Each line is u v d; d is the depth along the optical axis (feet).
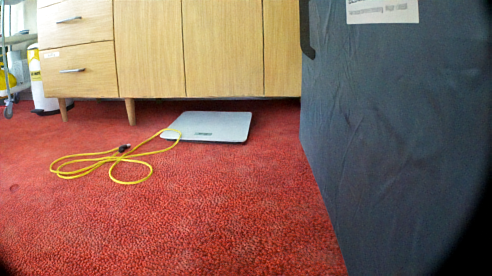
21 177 1.830
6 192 1.528
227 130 2.951
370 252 0.765
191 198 1.809
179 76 2.976
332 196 1.410
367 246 0.808
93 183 1.936
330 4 1.448
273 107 4.024
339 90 1.391
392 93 0.774
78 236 1.268
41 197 1.601
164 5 2.800
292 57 2.799
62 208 1.525
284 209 1.620
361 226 0.918
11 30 4.800
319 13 1.729
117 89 3.098
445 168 0.436
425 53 0.553
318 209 1.567
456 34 0.398
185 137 2.784
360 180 1.019
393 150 0.747
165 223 1.514
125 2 2.831
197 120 3.327
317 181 1.813
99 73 3.076
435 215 0.432
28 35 4.098
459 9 0.368
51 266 0.941
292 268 1.084
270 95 2.924
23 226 1.198
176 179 2.078
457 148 0.397
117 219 1.509
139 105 4.415
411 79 0.642
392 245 0.616
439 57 0.485
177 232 1.430
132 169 2.227
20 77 4.216
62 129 3.210
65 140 2.827
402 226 0.590
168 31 2.867
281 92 2.903
